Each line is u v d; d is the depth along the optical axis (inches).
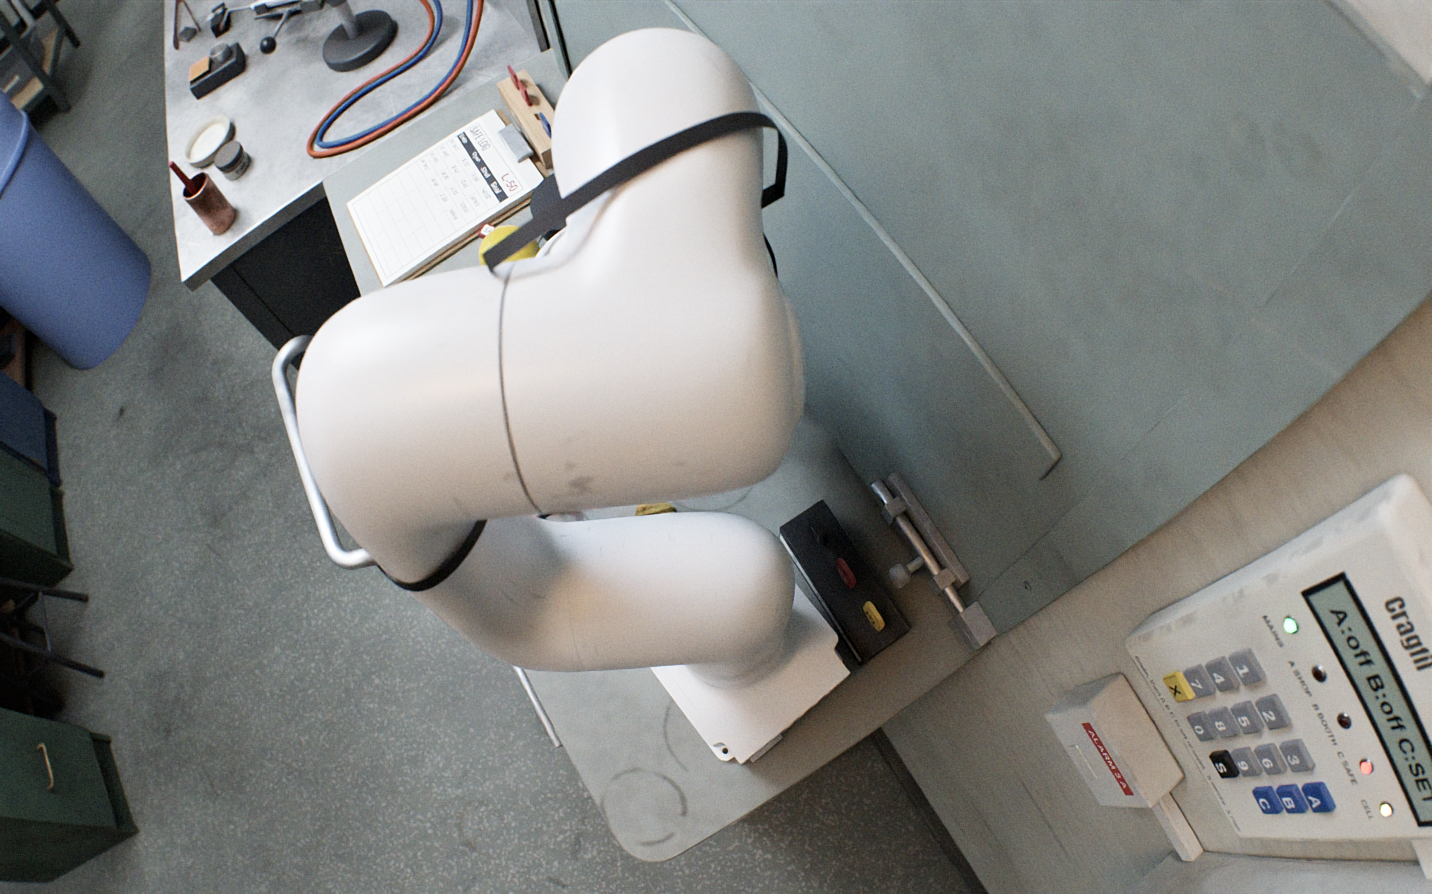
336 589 65.83
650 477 9.16
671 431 8.77
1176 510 11.27
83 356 75.55
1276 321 7.63
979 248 13.68
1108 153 9.38
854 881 54.50
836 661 22.57
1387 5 4.80
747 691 22.30
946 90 11.97
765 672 21.49
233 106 41.58
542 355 8.63
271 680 62.71
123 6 114.74
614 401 8.64
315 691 62.26
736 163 9.40
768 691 22.37
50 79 95.30
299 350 39.11
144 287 80.71
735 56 18.59
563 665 16.00
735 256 9.01
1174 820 16.90
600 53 10.13
